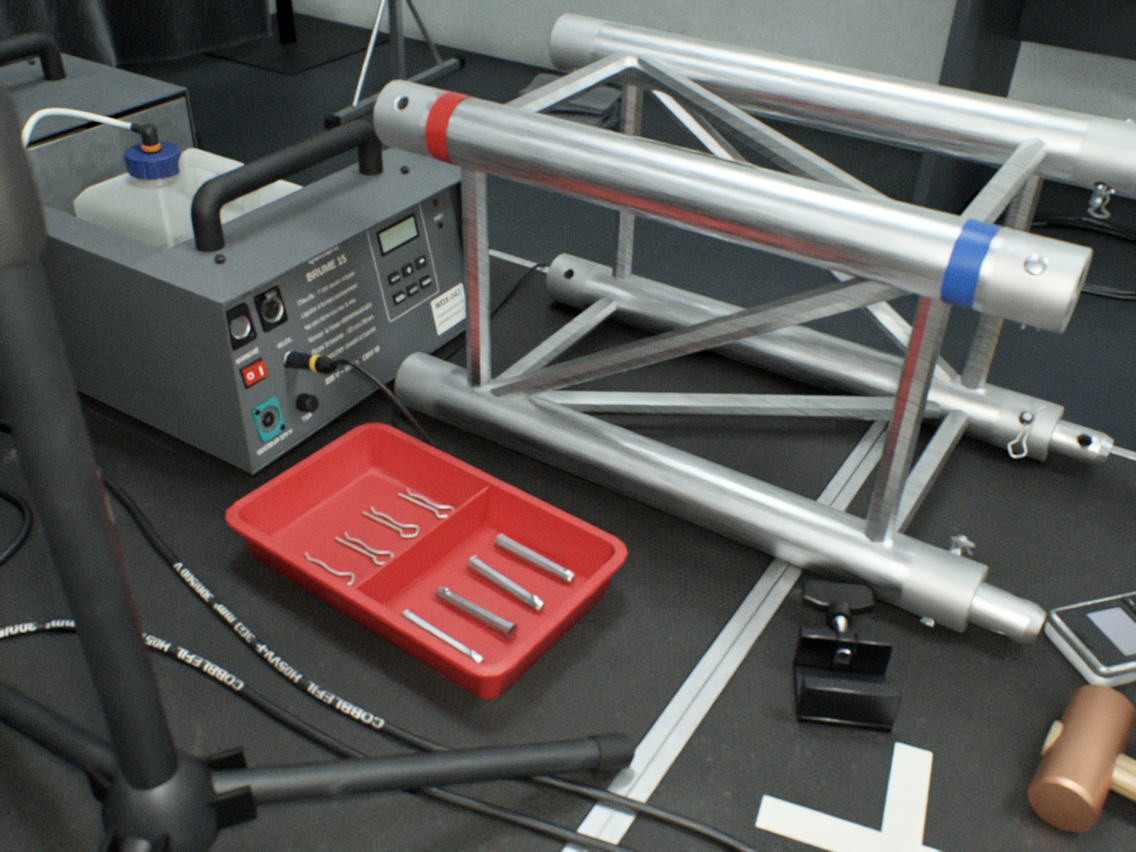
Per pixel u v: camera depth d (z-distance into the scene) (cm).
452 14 319.6
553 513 80.0
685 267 210.4
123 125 104.9
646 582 80.1
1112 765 64.0
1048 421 90.7
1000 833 63.5
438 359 95.7
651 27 287.2
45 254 88.3
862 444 95.1
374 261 95.5
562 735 68.5
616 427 87.8
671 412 94.1
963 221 63.6
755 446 94.4
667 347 78.7
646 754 67.5
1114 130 77.9
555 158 74.4
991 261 61.8
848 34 260.4
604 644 74.9
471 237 84.1
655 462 84.4
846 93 86.1
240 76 298.0
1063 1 214.9
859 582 77.5
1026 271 61.0
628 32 95.1
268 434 88.1
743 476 82.8
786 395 95.0
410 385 94.4
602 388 101.3
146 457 90.9
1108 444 90.0
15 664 72.2
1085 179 79.7
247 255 84.6
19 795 64.0
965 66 193.4
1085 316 198.3
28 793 64.1
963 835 63.3
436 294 103.0
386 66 308.4
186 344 83.3
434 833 62.6
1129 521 87.2
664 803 64.6
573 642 75.0
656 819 63.7
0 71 119.4
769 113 90.8
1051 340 190.8
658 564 81.7
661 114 281.3
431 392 93.4
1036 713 70.9
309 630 75.3
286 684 71.3
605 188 73.2
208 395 85.1
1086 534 85.8
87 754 56.4
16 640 73.9
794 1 263.6
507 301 114.5
